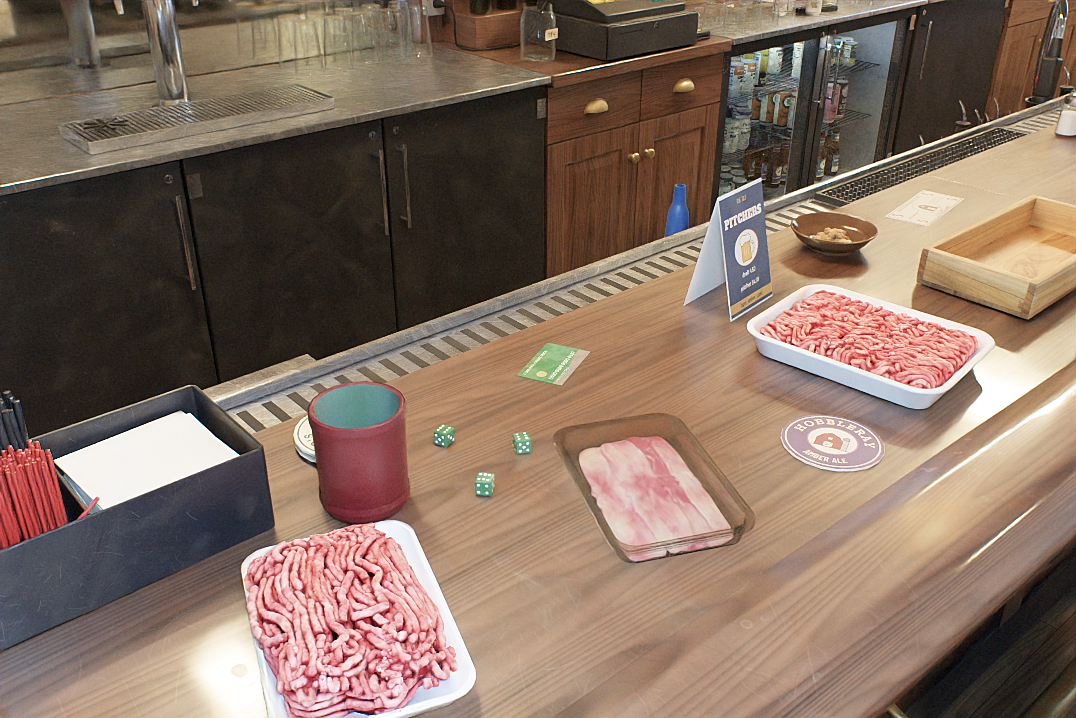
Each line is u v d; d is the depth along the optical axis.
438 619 0.765
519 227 3.185
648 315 1.258
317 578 0.759
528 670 0.741
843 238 1.429
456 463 0.974
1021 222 1.480
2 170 2.217
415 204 2.884
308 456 0.975
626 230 3.535
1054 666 2.188
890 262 1.405
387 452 0.863
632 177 3.455
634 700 0.689
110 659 0.751
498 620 0.786
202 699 0.717
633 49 3.205
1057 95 5.439
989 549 0.850
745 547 0.864
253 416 1.086
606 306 1.280
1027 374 1.129
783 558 0.846
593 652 0.757
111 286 2.388
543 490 0.936
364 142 2.699
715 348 1.182
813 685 0.713
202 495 0.822
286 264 2.678
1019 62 5.013
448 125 2.860
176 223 2.436
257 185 2.540
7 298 2.244
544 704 0.713
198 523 0.830
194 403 0.943
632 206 3.509
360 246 2.812
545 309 1.317
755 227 1.259
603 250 3.496
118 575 0.798
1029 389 1.100
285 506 0.914
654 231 3.643
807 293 1.252
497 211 3.100
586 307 1.278
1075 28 5.279
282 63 3.144
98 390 2.462
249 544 0.867
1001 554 0.855
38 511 0.761
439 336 1.250
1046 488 0.916
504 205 3.109
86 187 2.268
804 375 1.126
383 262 2.885
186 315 2.542
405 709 0.683
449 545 0.866
